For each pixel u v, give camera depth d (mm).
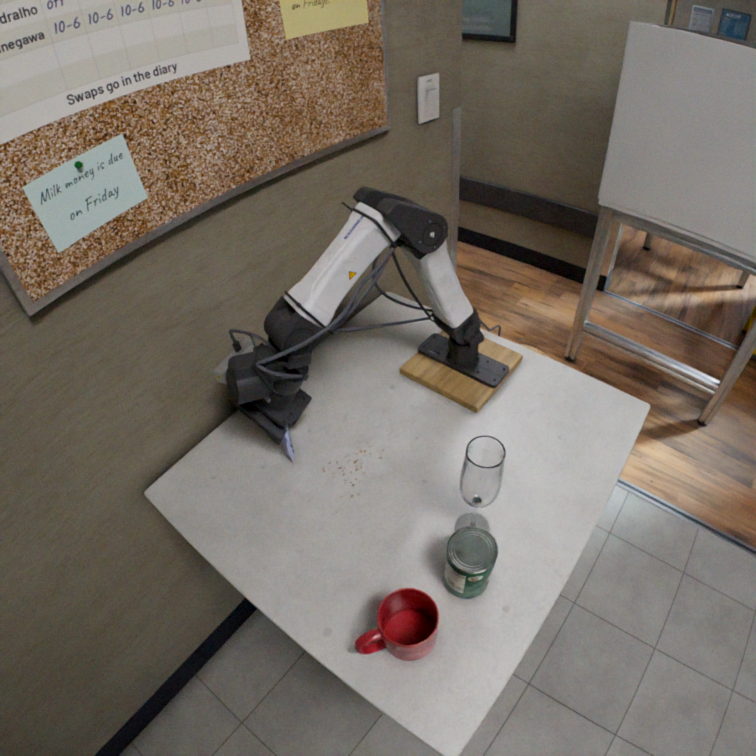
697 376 1683
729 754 983
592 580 1399
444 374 969
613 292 2453
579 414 906
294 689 1213
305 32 625
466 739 538
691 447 1725
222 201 682
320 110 740
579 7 1544
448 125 1098
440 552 727
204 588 1120
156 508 874
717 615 1270
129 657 965
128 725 1049
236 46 551
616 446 849
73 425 646
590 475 809
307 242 910
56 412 612
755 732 1009
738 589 1317
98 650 867
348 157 883
